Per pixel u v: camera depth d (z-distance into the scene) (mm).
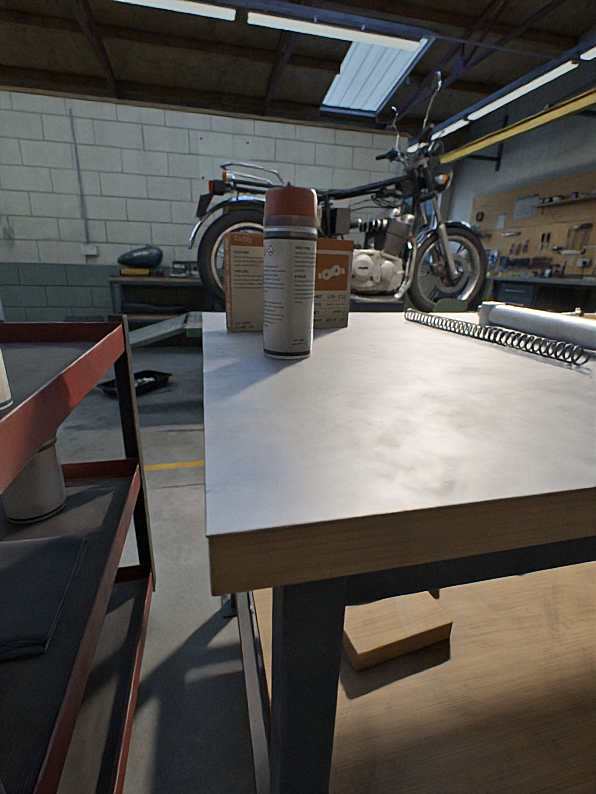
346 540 192
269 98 5494
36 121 3650
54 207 3898
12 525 757
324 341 613
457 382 414
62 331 813
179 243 4262
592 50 3278
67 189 3874
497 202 6166
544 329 646
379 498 202
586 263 4737
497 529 214
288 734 262
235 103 5859
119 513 803
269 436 271
